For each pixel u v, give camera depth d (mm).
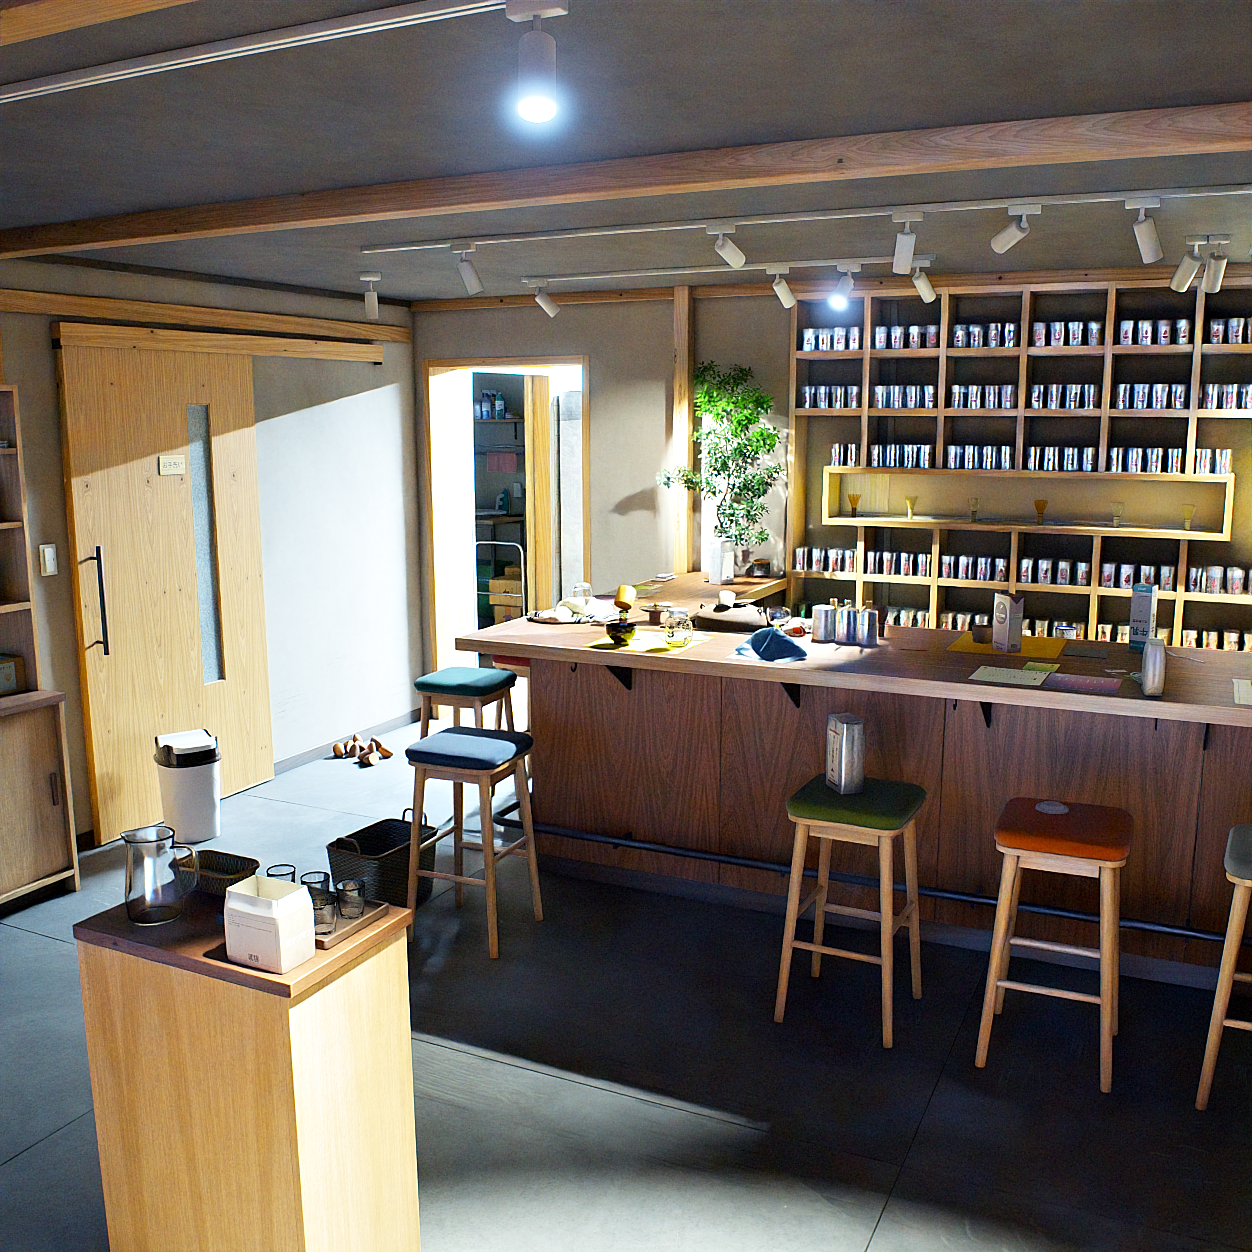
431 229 4023
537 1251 2513
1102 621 5383
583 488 6326
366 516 6386
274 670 5829
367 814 5315
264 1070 2074
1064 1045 3334
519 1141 2906
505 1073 3212
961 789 3869
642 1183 2743
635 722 4349
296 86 2242
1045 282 5152
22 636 4335
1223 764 3513
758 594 5514
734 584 5665
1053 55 2046
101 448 4752
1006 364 5479
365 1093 2236
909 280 5398
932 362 5621
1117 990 3351
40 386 4524
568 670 4436
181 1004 2140
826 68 2142
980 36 1947
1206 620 5282
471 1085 3153
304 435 5897
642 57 2077
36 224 3792
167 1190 2246
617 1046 3352
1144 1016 3489
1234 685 3528
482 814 3852
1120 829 3109
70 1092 3099
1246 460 5111
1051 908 3653
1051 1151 2846
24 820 4237
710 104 2399
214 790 4978
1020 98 2334
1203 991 3635
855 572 5747
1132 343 5070
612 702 4377
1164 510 5233
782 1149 2870
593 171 2951
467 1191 2713
